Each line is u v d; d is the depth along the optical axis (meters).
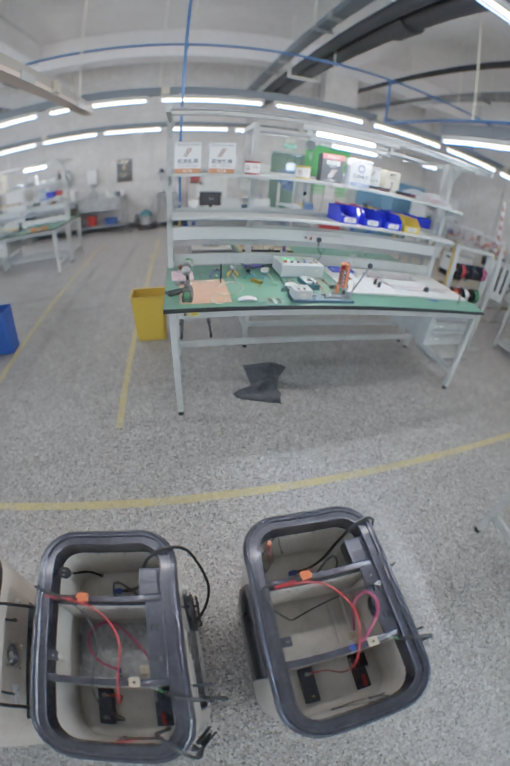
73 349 2.769
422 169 8.007
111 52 3.451
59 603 0.632
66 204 4.417
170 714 0.567
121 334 3.032
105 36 3.193
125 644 0.710
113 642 0.708
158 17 2.927
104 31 3.071
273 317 3.533
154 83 5.434
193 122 5.164
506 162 5.205
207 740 0.487
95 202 6.465
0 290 4.018
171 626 0.619
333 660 0.731
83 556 0.801
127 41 3.386
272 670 0.548
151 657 0.553
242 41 3.833
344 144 2.211
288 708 0.480
